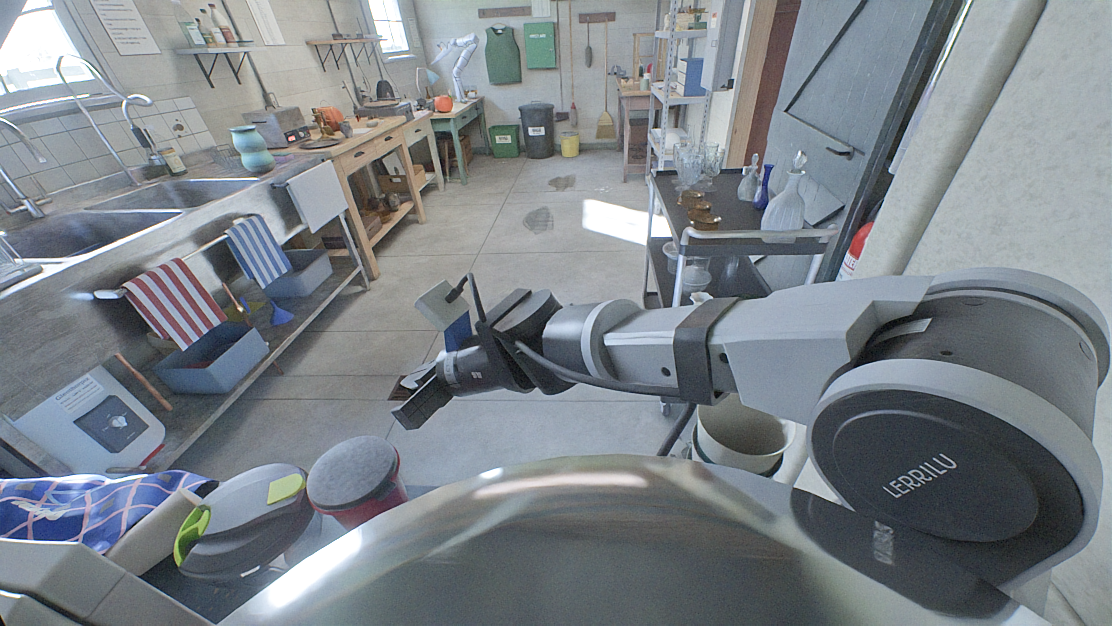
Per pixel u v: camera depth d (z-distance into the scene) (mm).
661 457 131
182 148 2158
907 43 1018
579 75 5293
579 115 5579
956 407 105
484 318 311
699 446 369
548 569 99
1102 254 211
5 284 1131
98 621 264
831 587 94
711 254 1283
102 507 516
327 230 3302
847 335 135
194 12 2250
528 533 107
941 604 93
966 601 94
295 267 2659
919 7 985
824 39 1399
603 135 5662
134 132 1825
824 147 1364
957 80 292
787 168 1715
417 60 5014
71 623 250
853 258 1178
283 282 2335
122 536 518
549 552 102
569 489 120
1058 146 230
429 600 95
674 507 112
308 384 2087
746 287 1736
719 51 2623
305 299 2389
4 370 1090
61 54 1597
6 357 1094
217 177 2022
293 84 2948
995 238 264
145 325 1417
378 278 2980
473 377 367
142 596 289
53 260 1261
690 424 1775
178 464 1722
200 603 468
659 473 125
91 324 1273
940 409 107
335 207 2323
